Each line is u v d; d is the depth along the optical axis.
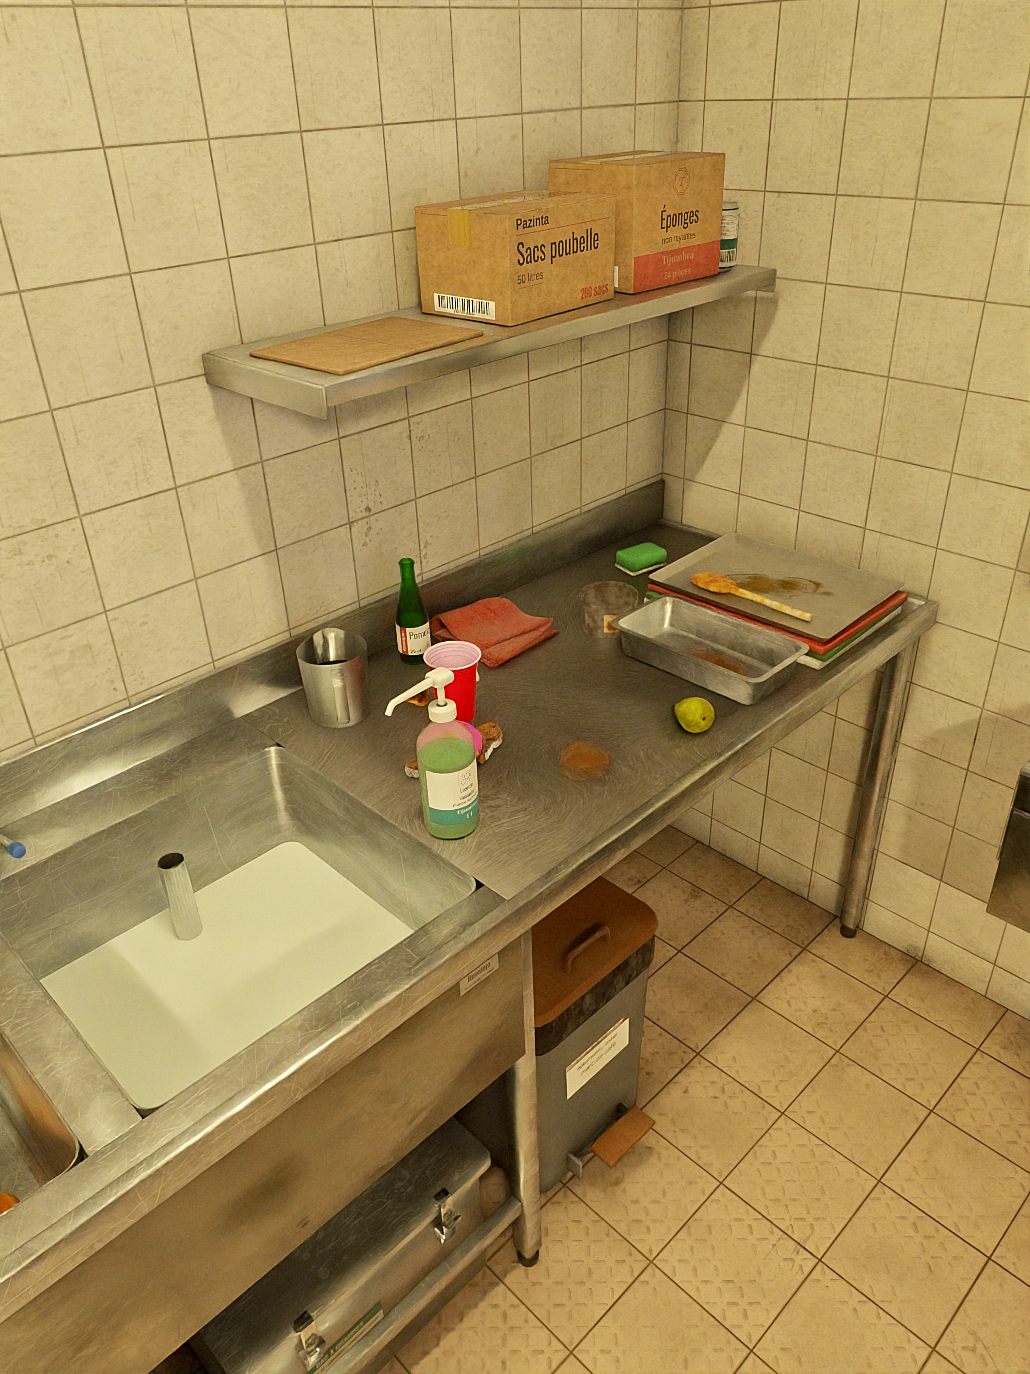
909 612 1.997
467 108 1.671
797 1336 1.715
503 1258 1.846
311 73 1.466
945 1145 2.004
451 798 1.416
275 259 1.527
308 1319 1.434
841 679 1.803
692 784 1.546
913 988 2.342
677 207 1.741
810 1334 1.717
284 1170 1.212
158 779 1.612
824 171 1.856
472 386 1.890
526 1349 1.713
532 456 2.070
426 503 1.912
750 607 1.939
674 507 2.414
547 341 1.565
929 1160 1.978
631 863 2.744
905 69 1.694
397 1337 1.670
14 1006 1.224
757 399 2.140
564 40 1.761
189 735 1.700
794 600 1.958
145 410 1.468
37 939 1.490
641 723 1.697
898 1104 2.086
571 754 1.628
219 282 1.479
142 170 1.350
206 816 1.632
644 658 1.853
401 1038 1.286
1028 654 1.932
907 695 2.157
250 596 1.707
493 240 1.515
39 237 1.292
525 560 2.143
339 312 1.637
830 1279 1.793
